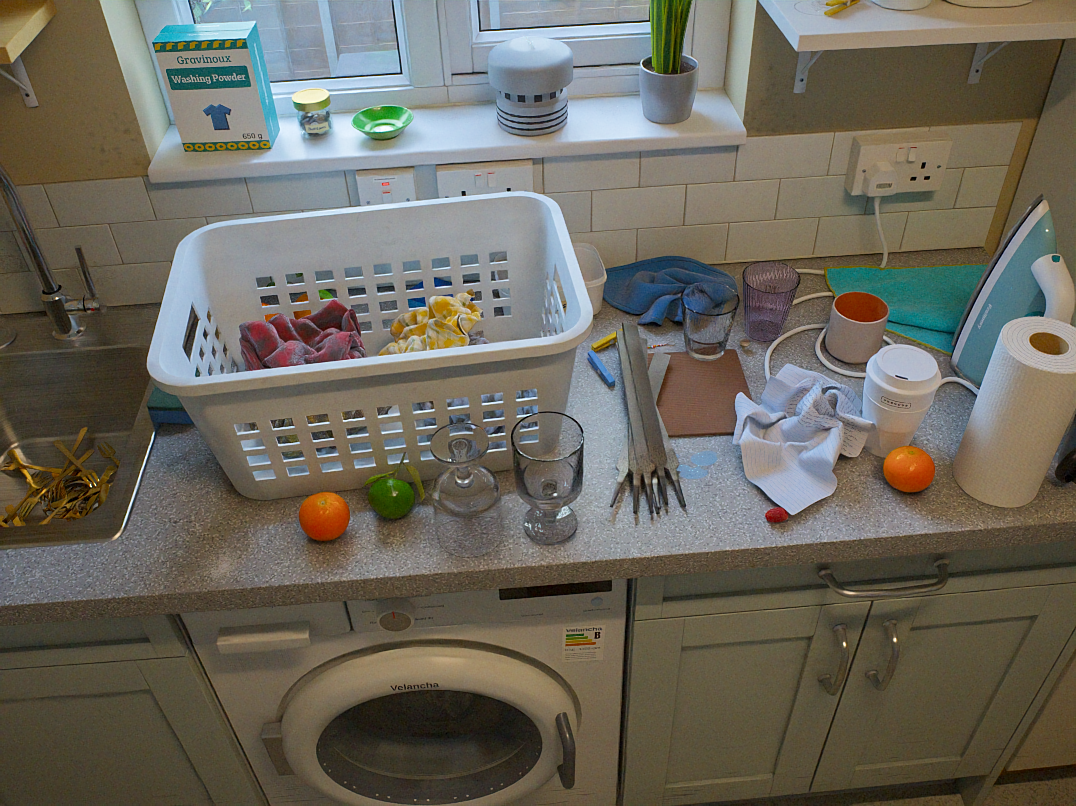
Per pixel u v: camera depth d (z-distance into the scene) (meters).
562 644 1.350
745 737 1.549
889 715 1.539
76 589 1.134
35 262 1.424
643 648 1.343
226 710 1.400
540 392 1.156
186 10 1.423
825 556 1.171
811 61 1.351
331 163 1.413
